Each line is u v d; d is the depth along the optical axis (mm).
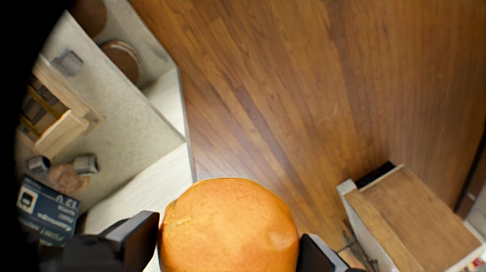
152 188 404
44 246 56
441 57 1328
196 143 1114
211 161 1217
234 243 81
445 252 1338
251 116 1130
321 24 956
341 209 2096
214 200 91
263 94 1077
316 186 1717
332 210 2046
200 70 905
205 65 899
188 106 982
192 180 376
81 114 317
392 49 1168
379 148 1698
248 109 1099
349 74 1178
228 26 836
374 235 1506
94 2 523
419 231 1469
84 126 322
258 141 1245
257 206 93
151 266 303
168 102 598
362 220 1593
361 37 1062
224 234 82
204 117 1043
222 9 790
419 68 1324
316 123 1314
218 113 1056
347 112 1346
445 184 2716
